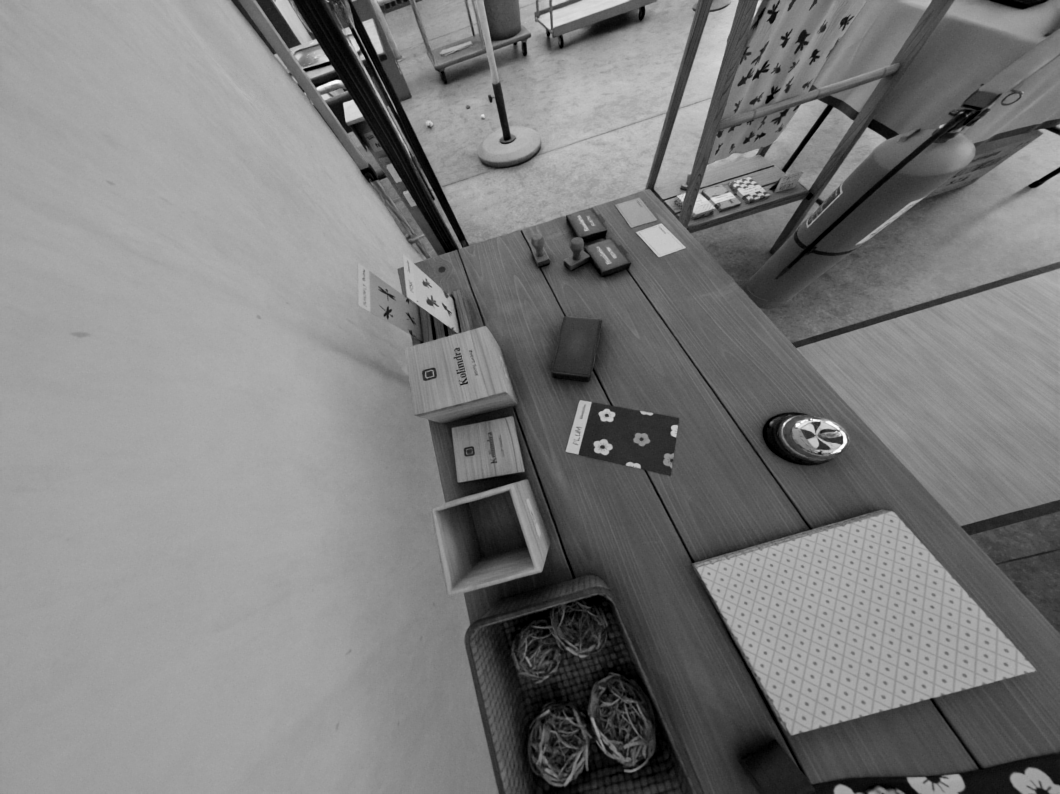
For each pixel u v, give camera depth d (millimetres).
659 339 442
